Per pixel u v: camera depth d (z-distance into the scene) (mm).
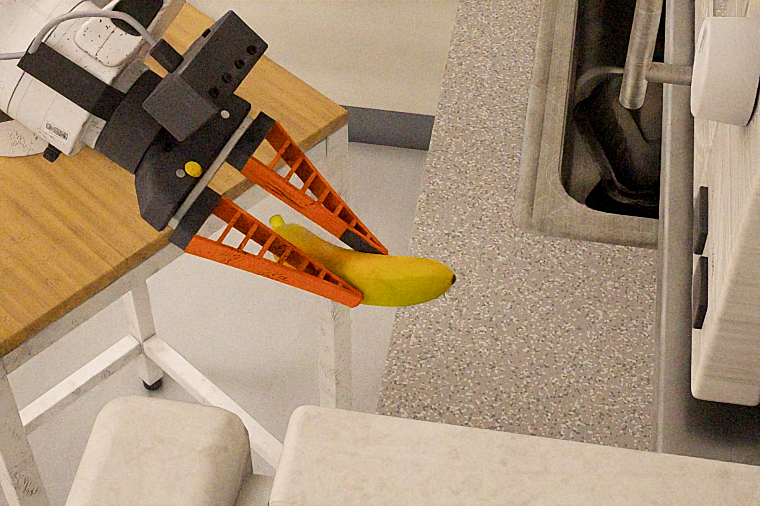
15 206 1277
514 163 1319
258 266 844
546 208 1276
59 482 2099
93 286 1219
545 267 1230
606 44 1649
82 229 1258
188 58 780
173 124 797
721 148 599
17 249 1241
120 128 831
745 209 513
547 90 1387
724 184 576
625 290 1213
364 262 865
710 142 643
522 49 1434
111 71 816
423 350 1166
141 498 412
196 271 2390
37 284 1213
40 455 2132
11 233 1254
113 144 837
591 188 1536
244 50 800
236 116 873
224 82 783
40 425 2038
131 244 1246
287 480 413
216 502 415
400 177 2549
